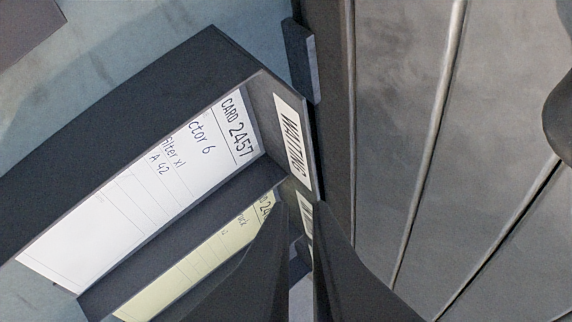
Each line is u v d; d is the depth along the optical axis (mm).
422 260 442
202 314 59
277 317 70
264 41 334
